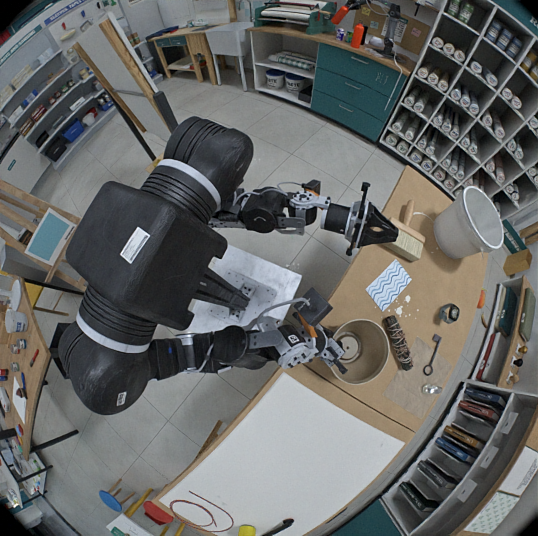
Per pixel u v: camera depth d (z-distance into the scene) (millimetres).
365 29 801
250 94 1974
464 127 956
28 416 407
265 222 396
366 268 587
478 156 1031
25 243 889
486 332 1239
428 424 1071
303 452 448
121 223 143
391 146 1592
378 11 690
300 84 1723
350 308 558
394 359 516
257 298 882
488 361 1034
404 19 635
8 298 597
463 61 540
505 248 1419
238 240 1467
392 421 463
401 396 483
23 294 609
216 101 1951
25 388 458
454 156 1293
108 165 1743
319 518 357
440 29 517
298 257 1432
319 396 496
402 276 577
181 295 216
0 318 481
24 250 540
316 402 491
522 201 885
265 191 387
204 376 1226
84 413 1069
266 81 1893
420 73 813
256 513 371
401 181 675
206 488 401
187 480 407
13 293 571
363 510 841
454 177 1321
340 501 381
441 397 1127
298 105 1866
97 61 432
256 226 410
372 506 792
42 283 870
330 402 490
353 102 1409
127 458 988
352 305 560
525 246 1148
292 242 1460
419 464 878
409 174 686
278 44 1490
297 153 1681
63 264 1438
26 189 1580
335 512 364
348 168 1640
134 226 141
